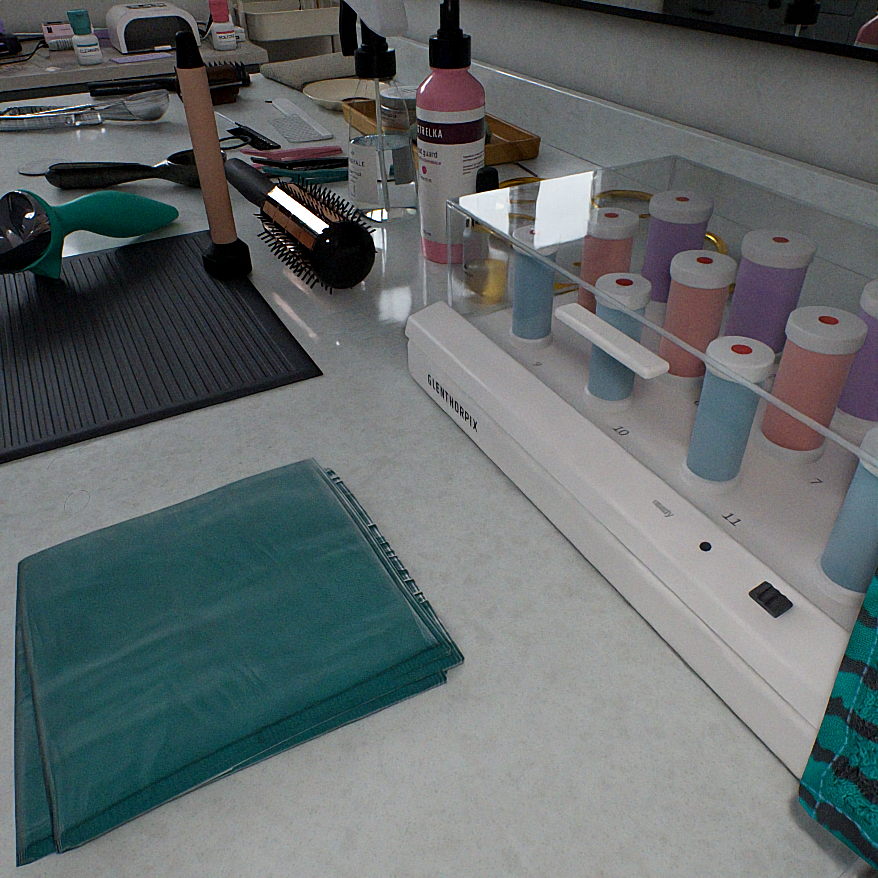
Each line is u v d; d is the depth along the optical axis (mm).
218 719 261
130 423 421
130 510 365
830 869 227
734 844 234
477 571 328
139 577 316
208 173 531
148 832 240
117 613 302
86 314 530
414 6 1064
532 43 854
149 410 431
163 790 242
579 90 807
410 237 640
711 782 250
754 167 620
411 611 301
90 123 959
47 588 314
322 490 360
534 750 260
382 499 368
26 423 422
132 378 460
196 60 492
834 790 201
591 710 272
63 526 356
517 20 866
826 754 206
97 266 597
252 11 2510
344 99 1029
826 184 567
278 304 542
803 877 226
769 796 246
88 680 278
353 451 400
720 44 633
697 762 256
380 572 317
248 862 232
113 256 613
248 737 256
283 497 353
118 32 1972
